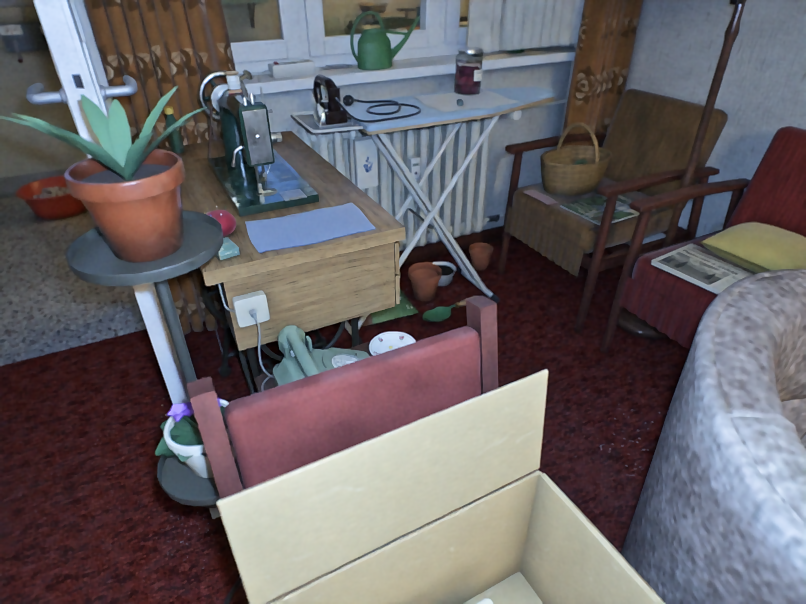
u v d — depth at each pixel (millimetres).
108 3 1355
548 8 2021
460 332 647
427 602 674
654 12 2071
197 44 1464
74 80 774
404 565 599
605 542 572
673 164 1978
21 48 2875
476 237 2608
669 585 728
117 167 584
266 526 475
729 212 1862
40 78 3005
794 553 512
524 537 718
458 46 2137
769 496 538
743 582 582
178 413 658
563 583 666
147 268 613
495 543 684
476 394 678
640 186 1745
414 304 2202
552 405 1705
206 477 712
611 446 1562
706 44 1922
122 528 1349
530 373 1836
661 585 751
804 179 1616
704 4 1892
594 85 2186
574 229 1884
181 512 1386
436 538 604
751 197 1747
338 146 1921
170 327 717
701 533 643
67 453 1553
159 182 575
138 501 1415
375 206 1160
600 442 1575
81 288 2324
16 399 1744
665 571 738
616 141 2189
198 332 2048
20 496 1431
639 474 1478
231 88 1196
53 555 1289
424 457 538
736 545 583
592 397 1735
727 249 1587
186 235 685
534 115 2420
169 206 606
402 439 513
